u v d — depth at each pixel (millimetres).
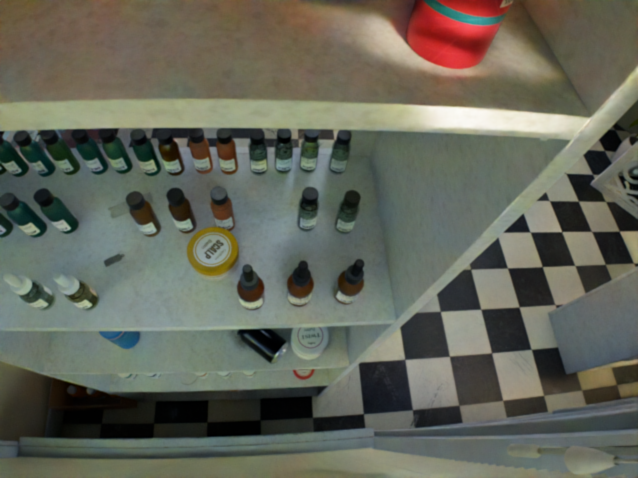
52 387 1437
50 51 189
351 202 555
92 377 1110
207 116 190
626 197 2396
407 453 870
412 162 500
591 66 203
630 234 2346
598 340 1658
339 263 607
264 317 554
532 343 1926
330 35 215
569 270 2164
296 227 631
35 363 827
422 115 199
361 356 831
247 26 212
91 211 609
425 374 1804
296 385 1296
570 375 1859
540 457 414
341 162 656
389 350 1845
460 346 1886
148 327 530
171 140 592
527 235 2255
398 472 527
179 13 213
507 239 2226
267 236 618
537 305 2035
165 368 894
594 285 2132
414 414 1710
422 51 208
